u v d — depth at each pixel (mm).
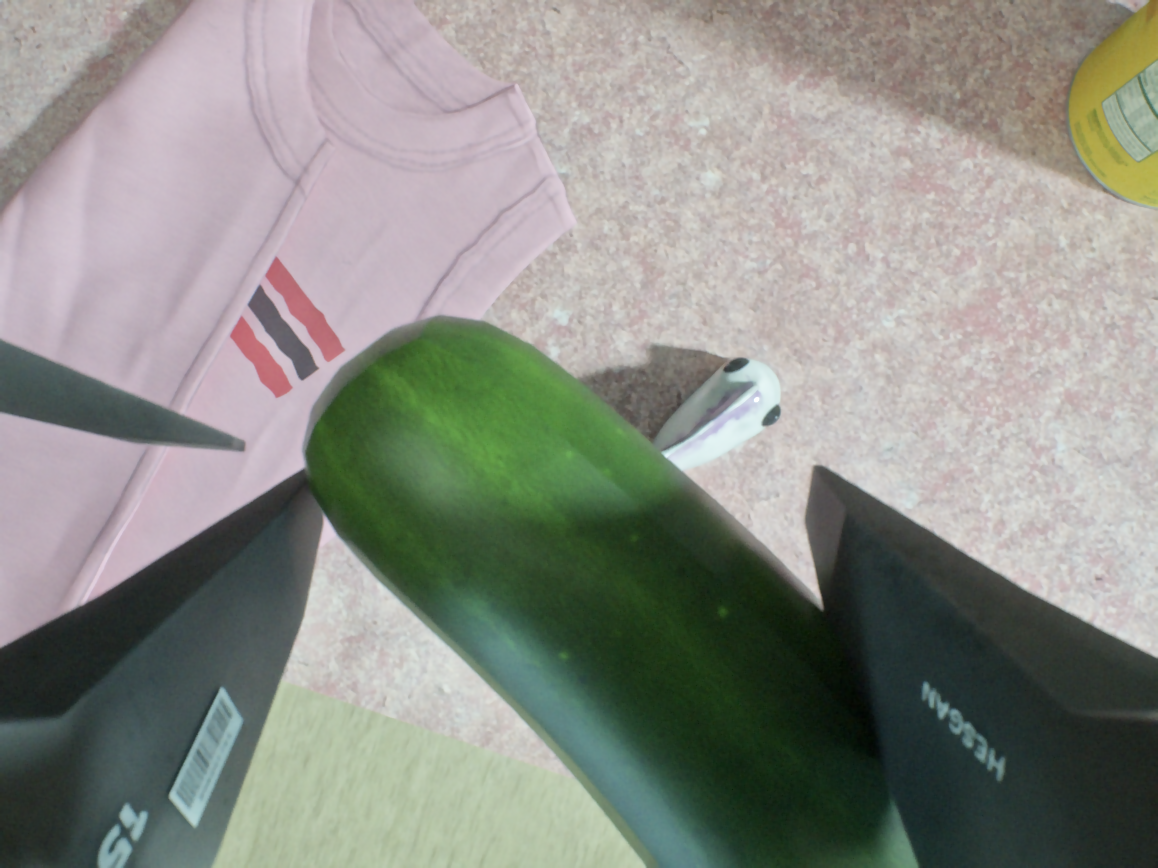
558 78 339
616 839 312
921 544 101
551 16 342
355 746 315
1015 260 331
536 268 331
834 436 324
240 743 103
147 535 319
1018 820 80
